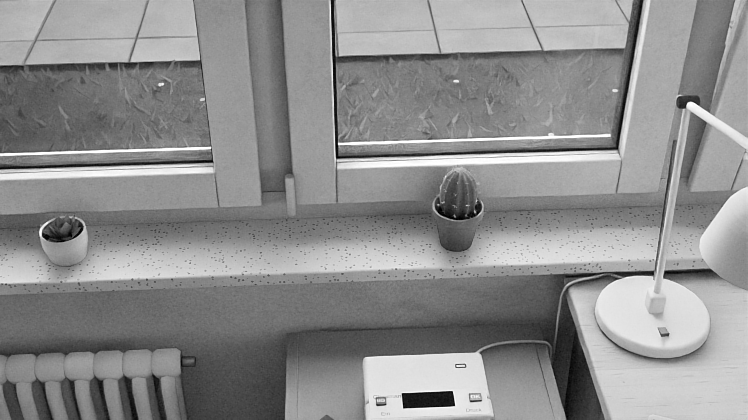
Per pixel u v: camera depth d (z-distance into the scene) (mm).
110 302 1583
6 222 1612
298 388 1514
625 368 1408
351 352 1577
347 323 1637
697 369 1406
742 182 1611
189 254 1566
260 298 1594
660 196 1652
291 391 1509
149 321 1611
